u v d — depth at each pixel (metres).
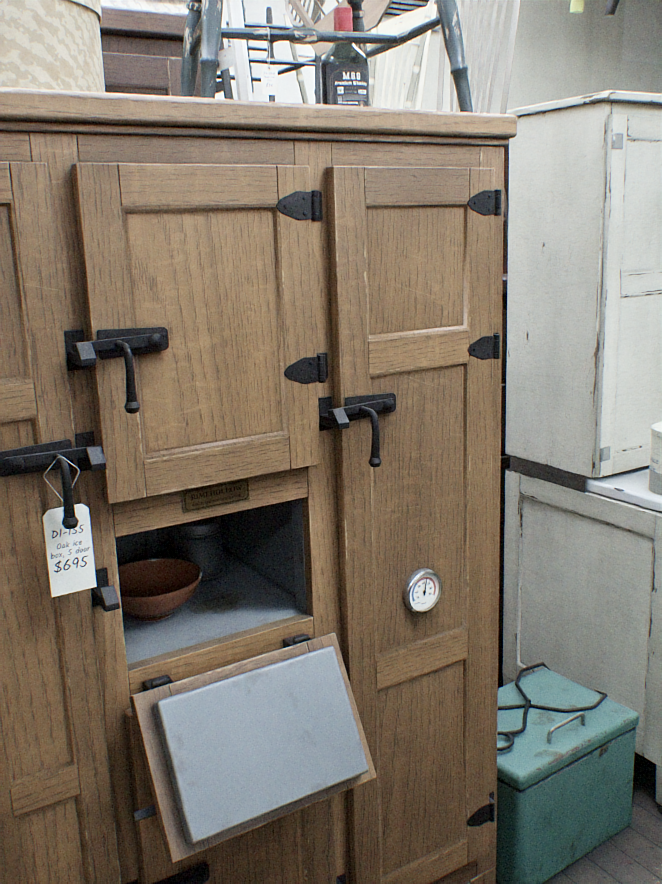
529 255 2.300
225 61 2.117
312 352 1.342
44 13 1.199
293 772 1.295
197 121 1.190
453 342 1.487
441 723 1.646
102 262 1.147
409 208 1.398
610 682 2.292
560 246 2.204
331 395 1.403
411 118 1.371
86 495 1.216
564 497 2.324
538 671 2.326
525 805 1.906
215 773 1.243
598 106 2.041
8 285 1.097
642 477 2.260
